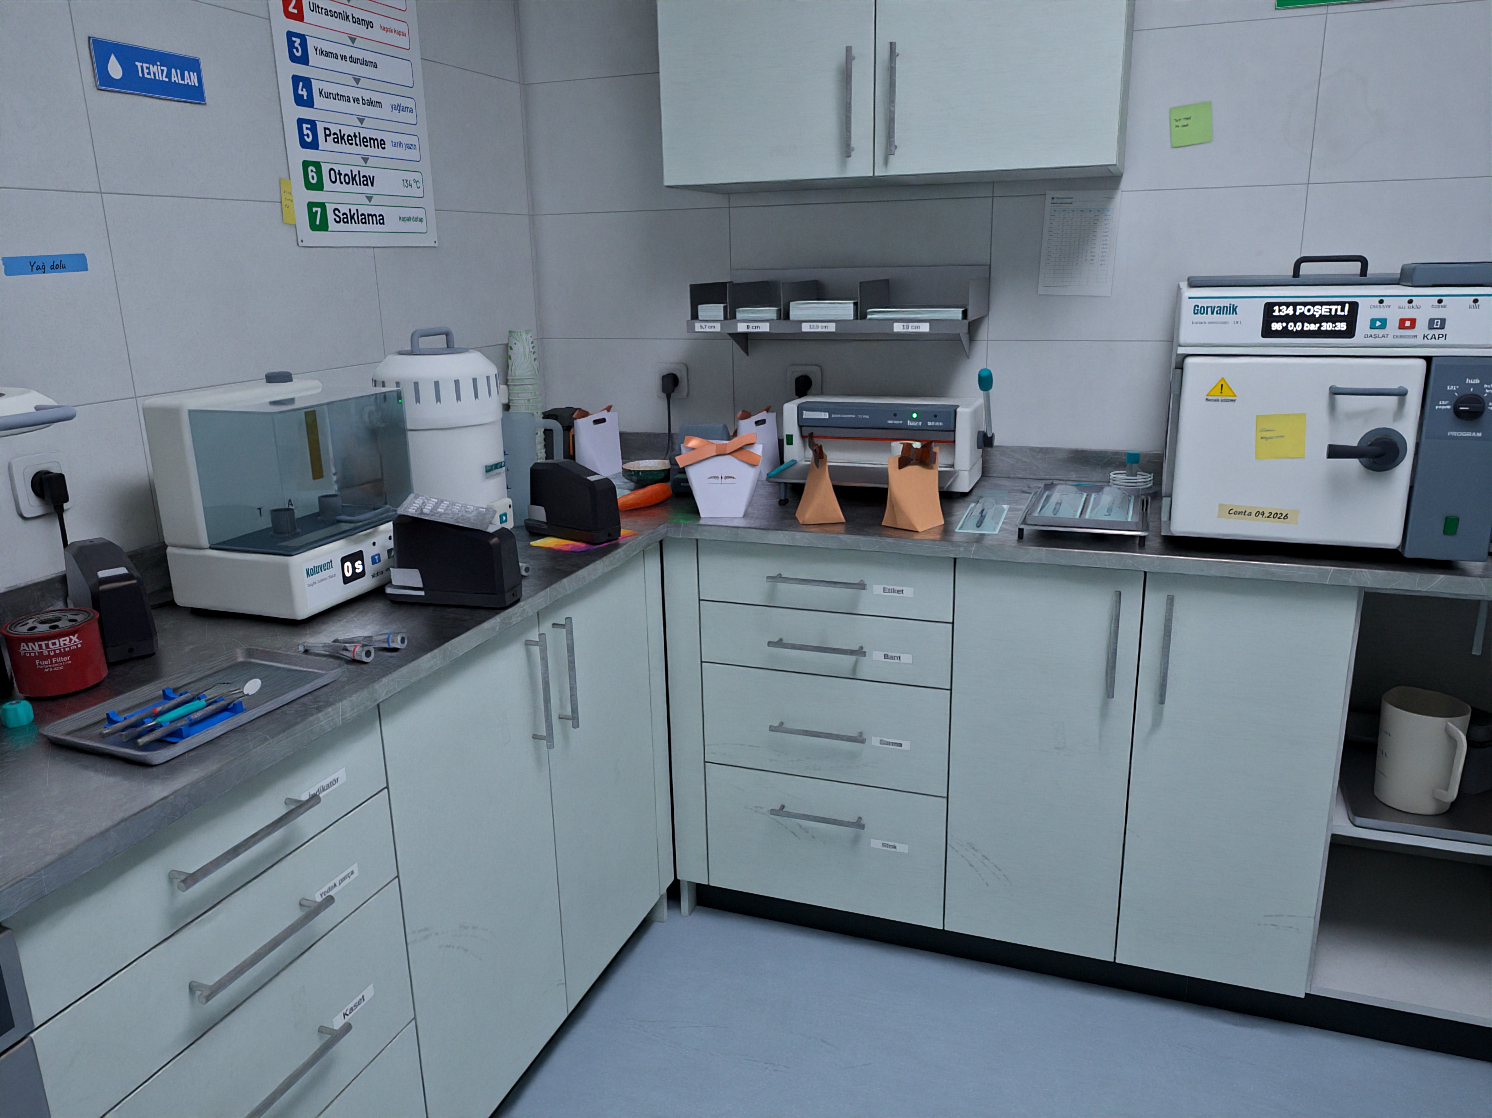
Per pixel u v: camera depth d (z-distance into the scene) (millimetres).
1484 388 1591
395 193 2215
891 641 2037
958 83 1991
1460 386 1601
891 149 2027
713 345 2629
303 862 1278
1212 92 2132
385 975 1438
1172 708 1886
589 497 1913
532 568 1807
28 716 1228
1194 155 2170
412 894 1481
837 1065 1944
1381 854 2355
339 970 1352
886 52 2020
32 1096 949
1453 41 1979
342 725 1324
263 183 1896
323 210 2030
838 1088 1890
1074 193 2261
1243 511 1748
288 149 1939
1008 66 1955
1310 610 1767
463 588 1595
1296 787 1847
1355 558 1755
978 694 2004
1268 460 1717
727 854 2290
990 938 2197
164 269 1721
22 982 931
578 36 2550
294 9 1928
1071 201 2267
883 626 2035
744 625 2138
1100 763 1956
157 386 1725
